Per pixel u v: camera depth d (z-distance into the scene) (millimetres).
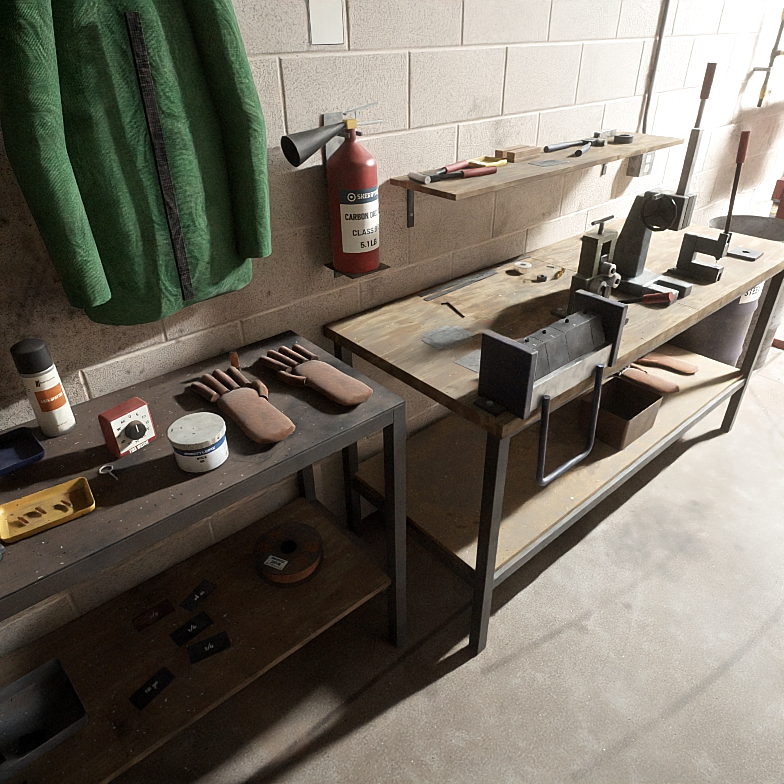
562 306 1809
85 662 1455
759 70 2913
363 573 1680
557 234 2385
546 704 1652
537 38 1875
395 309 1835
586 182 2373
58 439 1242
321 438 1232
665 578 2020
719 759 1523
